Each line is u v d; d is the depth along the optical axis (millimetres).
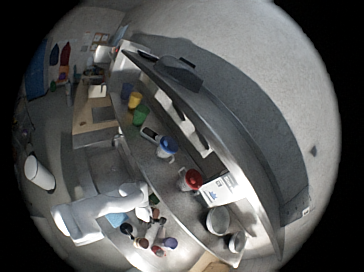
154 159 408
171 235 515
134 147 388
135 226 454
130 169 808
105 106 943
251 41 177
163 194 325
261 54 179
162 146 358
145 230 465
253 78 246
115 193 542
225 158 143
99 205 215
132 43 407
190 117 171
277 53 122
